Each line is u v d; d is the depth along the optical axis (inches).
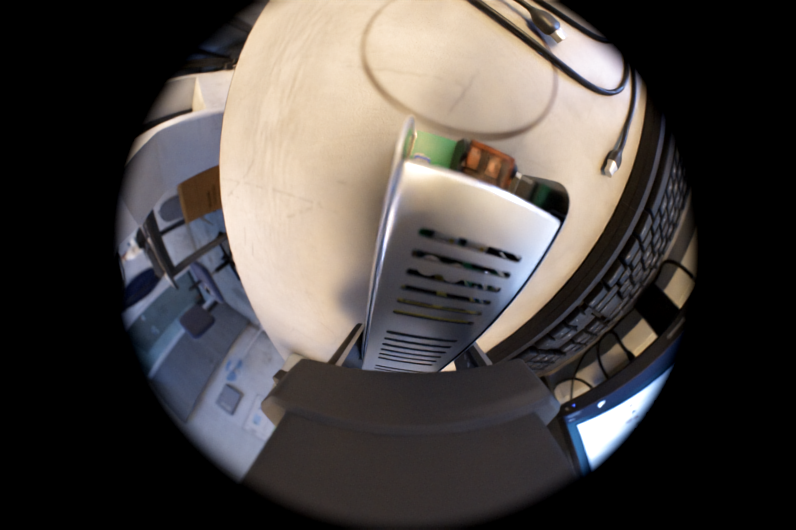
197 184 19.33
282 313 5.50
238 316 67.95
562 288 3.86
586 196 2.40
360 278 4.01
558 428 4.39
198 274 26.45
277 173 2.74
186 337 32.97
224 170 2.58
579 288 3.15
